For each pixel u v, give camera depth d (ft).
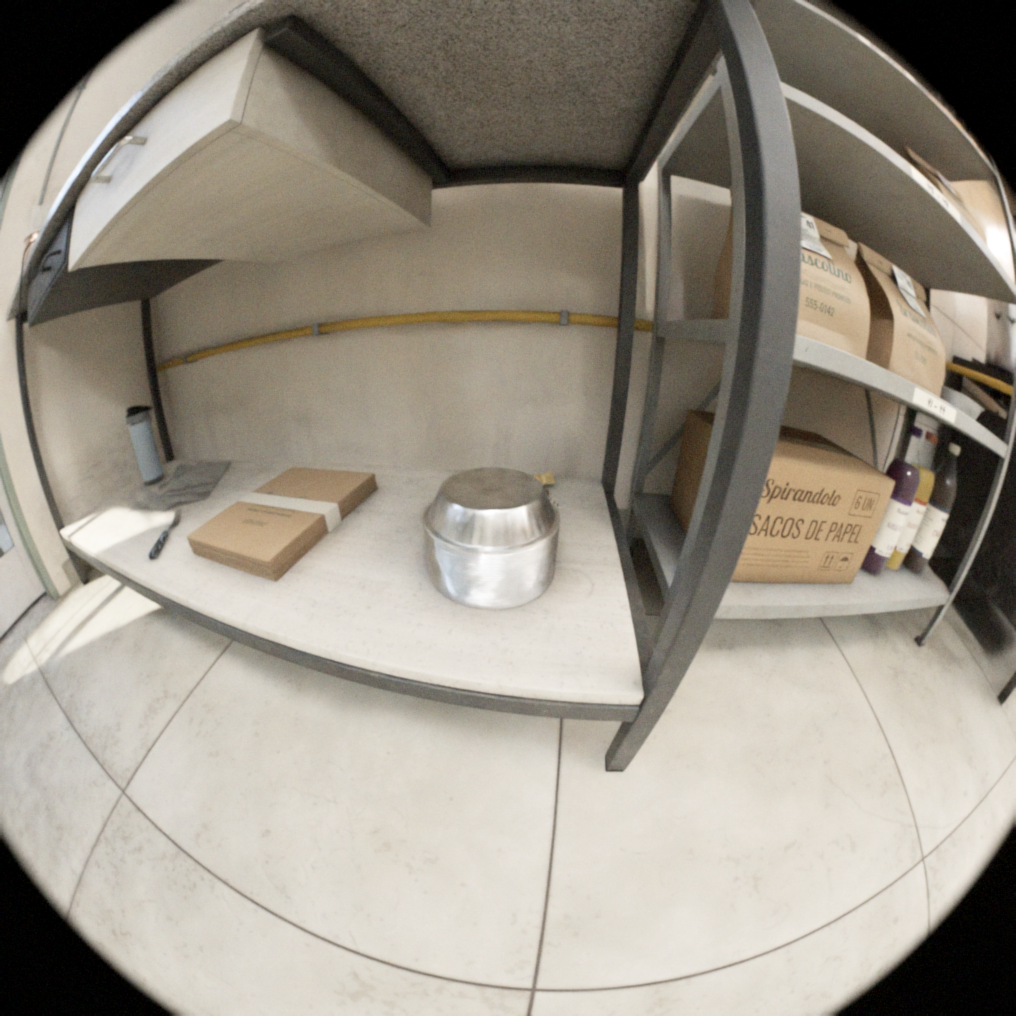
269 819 0.986
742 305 0.577
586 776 1.338
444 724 1.588
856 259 1.069
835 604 1.462
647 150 1.125
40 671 0.954
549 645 1.271
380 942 0.614
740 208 0.813
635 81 0.669
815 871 0.607
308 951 0.487
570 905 0.806
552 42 0.508
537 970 0.553
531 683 1.120
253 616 1.291
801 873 0.636
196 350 2.878
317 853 0.911
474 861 0.989
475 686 1.137
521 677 1.142
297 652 1.237
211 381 3.037
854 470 1.334
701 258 2.021
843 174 0.729
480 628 1.344
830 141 0.550
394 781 1.290
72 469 1.899
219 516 1.801
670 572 1.809
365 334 2.669
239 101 0.342
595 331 2.437
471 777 1.342
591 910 0.776
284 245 1.697
